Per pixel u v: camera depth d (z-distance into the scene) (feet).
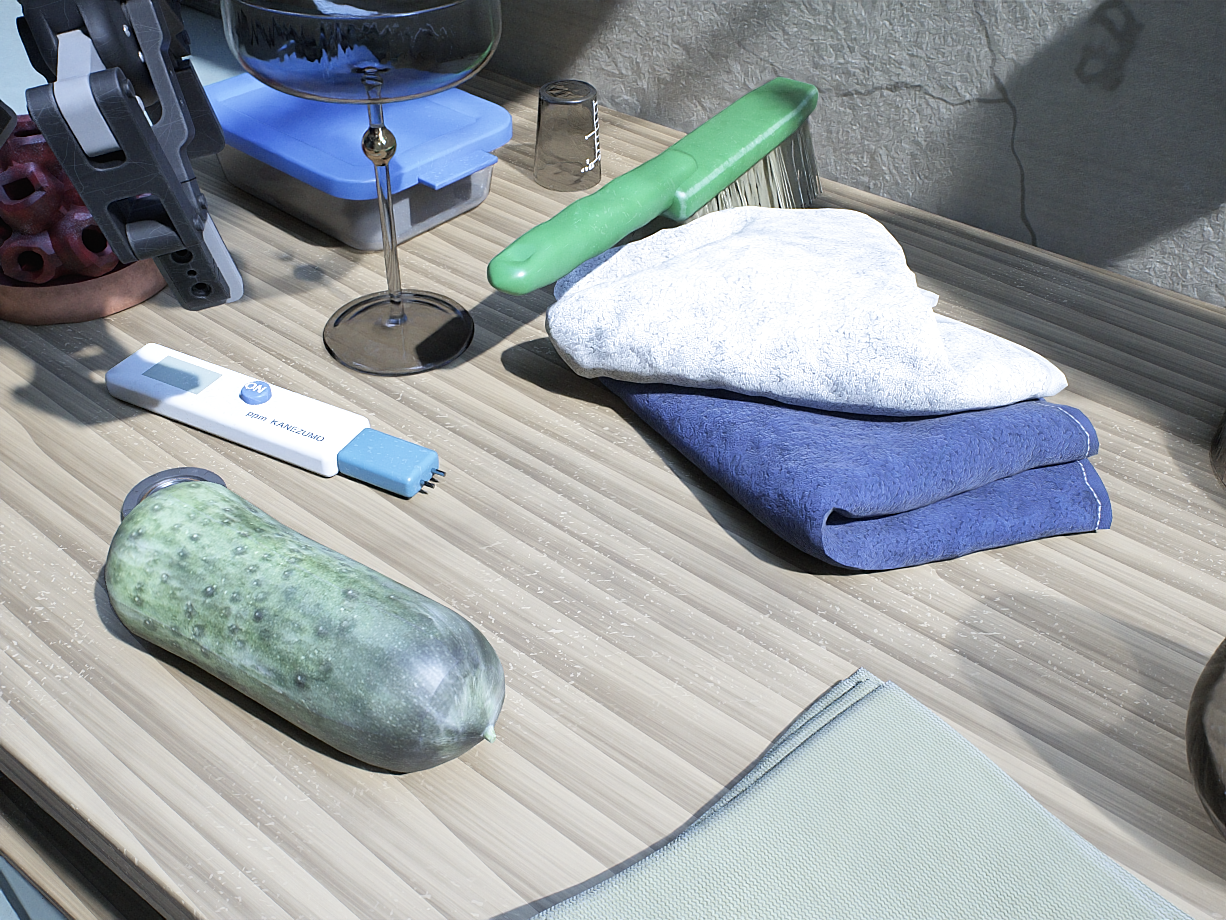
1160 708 1.223
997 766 1.133
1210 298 1.913
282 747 1.150
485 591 1.324
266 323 1.738
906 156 2.108
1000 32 1.892
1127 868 1.076
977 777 1.121
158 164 1.035
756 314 1.444
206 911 1.015
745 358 1.426
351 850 1.064
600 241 1.545
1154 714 1.217
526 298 1.817
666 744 1.167
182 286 1.224
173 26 1.262
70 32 1.026
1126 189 1.902
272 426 1.473
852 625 1.301
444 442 1.532
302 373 1.642
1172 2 1.719
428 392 1.617
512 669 1.236
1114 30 1.787
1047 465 1.462
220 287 1.239
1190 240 1.884
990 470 1.386
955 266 1.939
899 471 1.330
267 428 1.471
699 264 1.521
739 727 1.187
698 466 1.455
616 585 1.338
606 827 1.091
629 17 2.312
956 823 1.082
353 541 1.380
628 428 1.568
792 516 1.306
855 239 1.595
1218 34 1.705
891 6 1.979
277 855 1.058
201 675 1.216
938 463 1.350
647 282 1.501
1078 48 1.832
